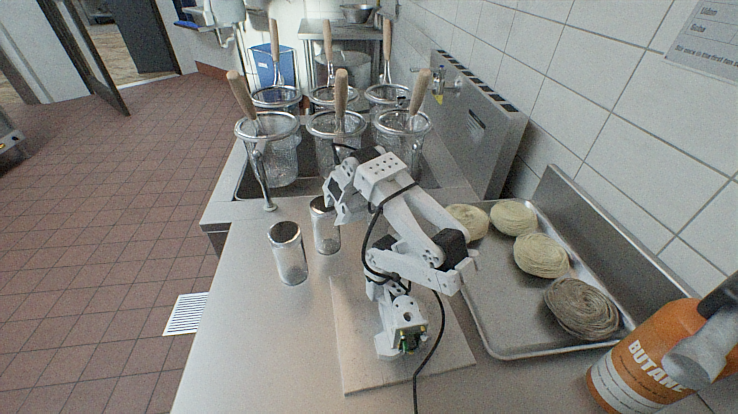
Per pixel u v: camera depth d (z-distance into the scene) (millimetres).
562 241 578
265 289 502
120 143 2531
